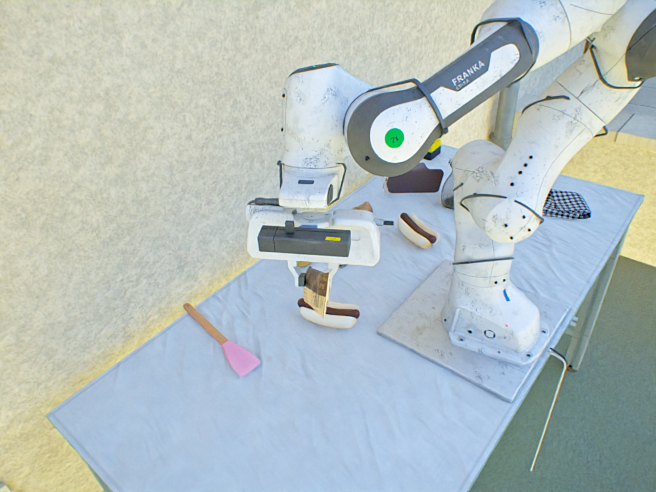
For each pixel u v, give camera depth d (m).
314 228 0.684
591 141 2.243
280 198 0.652
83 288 1.062
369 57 1.503
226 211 1.291
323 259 0.745
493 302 1.000
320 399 0.992
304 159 0.674
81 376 1.138
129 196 1.066
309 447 0.911
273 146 1.334
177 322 1.197
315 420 0.955
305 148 0.671
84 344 1.114
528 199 0.803
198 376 1.062
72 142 0.936
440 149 1.759
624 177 2.225
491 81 0.595
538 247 1.313
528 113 0.834
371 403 0.975
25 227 0.927
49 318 1.028
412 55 1.668
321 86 0.643
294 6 1.218
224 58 1.121
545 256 1.282
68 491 1.230
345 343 1.103
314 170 0.676
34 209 0.928
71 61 0.885
